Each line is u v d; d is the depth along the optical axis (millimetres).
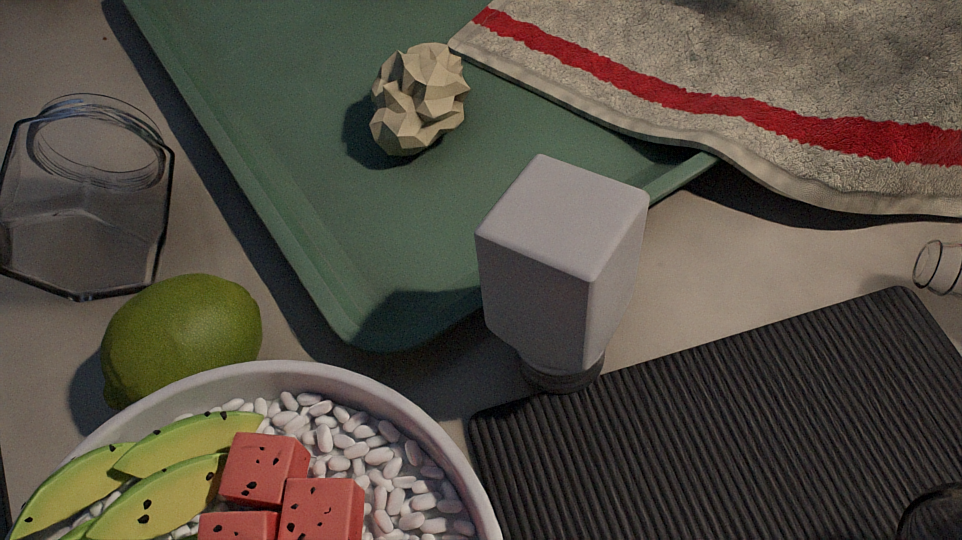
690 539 254
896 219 329
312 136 374
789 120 330
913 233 324
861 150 305
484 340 307
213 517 189
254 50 416
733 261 321
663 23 385
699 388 285
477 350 304
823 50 336
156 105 401
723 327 303
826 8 336
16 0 468
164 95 405
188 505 205
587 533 257
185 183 367
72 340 319
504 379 296
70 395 303
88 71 422
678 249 327
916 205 318
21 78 423
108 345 259
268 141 374
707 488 264
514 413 284
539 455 274
